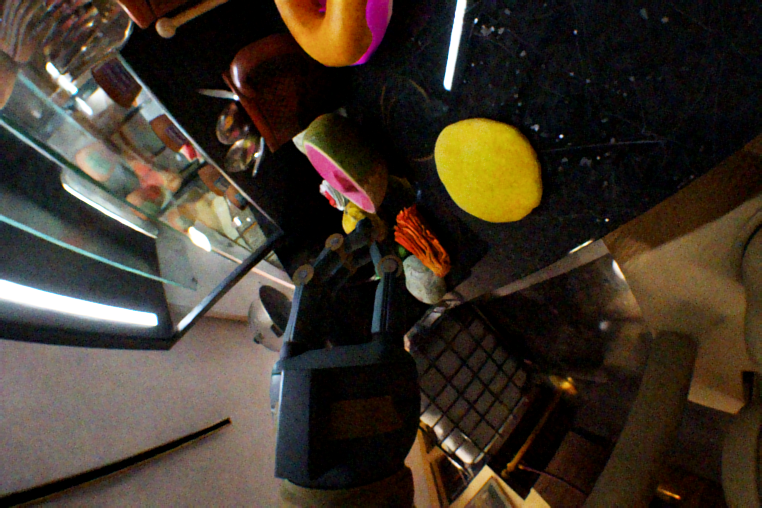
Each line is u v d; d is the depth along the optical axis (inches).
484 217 4.97
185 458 34.18
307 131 6.07
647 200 2.08
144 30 4.49
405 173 7.41
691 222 3.85
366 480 2.07
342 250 5.03
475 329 66.96
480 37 2.64
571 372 49.13
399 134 6.13
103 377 28.06
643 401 5.12
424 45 3.46
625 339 27.50
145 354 43.75
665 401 4.40
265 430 66.83
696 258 4.03
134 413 30.31
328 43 3.41
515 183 3.59
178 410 42.42
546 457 57.90
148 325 13.82
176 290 65.06
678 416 3.84
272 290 24.15
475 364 63.47
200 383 56.68
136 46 4.61
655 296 5.97
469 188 4.65
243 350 92.52
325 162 7.23
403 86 4.65
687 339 5.01
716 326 3.84
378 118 6.39
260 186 14.47
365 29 3.04
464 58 3.09
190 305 67.90
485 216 4.88
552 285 37.49
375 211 7.93
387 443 2.44
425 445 157.86
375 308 4.21
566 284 34.07
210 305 17.37
